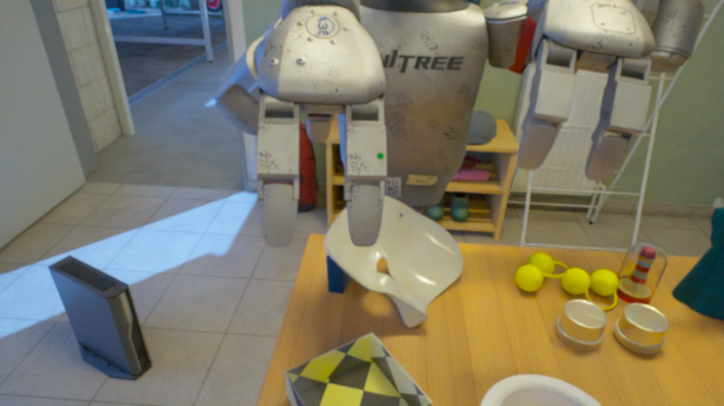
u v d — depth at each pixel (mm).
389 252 521
